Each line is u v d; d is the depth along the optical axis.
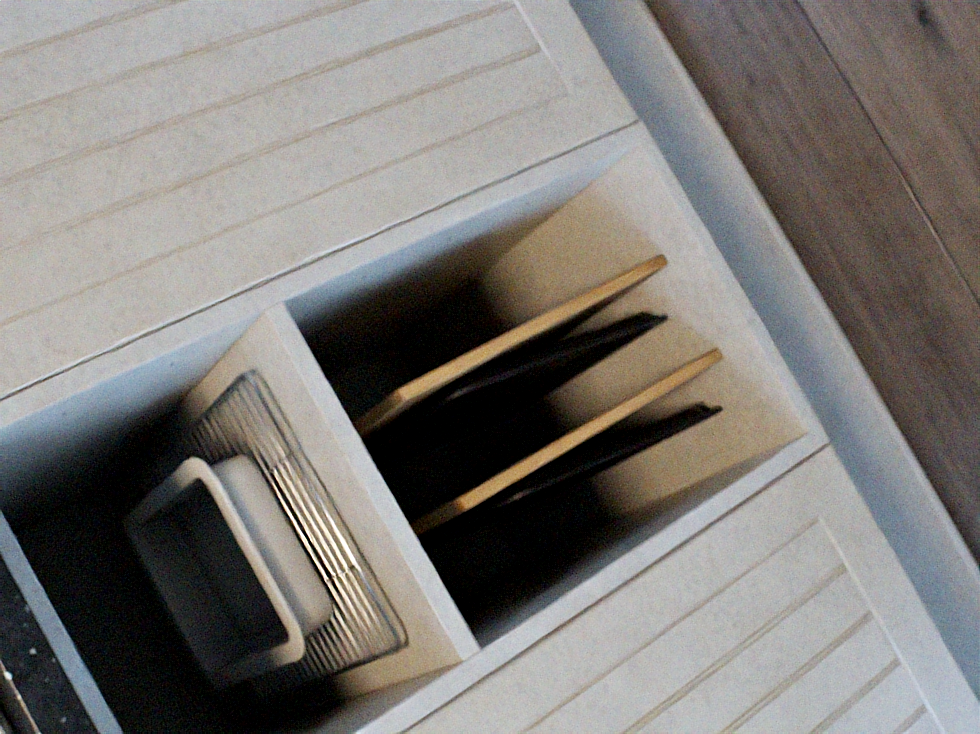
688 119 1.485
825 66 1.364
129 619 1.575
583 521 1.672
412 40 1.270
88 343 1.044
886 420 1.473
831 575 1.286
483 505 1.328
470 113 1.270
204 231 1.116
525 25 1.332
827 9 1.335
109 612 1.568
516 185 1.269
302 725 1.303
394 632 1.138
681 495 1.434
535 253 1.540
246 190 1.144
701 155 1.477
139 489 1.465
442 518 1.239
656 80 1.483
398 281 1.353
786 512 1.285
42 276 1.045
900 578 1.321
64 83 1.102
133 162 1.107
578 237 1.474
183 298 1.090
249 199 1.143
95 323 1.052
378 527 1.118
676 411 1.466
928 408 1.435
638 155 1.358
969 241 1.318
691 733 1.167
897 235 1.379
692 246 1.352
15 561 0.972
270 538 1.184
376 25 1.255
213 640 1.387
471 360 1.249
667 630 1.189
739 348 1.358
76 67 1.111
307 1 1.230
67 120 1.093
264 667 1.245
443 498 1.800
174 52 1.155
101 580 1.575
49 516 1.564
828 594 1.277
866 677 1.266
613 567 1.187
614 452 1.333
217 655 1.384
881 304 1.429
